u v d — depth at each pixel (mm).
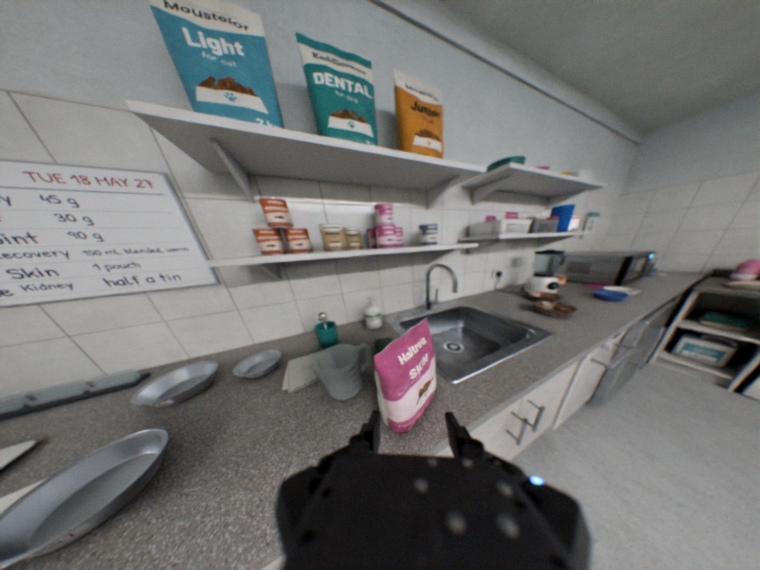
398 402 298
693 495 680
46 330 468
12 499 269
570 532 69
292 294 701
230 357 611
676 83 1004
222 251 570
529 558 51
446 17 631
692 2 649
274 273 564
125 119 420
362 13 536
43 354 478
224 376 517
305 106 547
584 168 1281
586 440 882
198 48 343
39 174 387
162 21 327
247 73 374
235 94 370
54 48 360
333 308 793
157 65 416
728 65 910
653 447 838
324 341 622
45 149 389
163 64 419
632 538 592
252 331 681
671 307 951
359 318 867
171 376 489
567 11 654
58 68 368
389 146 683
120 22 381
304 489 90
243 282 620
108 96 402
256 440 336
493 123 846
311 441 328
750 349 1206
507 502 69
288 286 685
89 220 434
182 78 349
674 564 542
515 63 798
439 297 1059
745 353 1250
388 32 576
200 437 347
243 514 241
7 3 329
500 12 646
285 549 70
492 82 780
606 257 1156
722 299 1344
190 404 426
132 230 468
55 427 385
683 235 1425
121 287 491
